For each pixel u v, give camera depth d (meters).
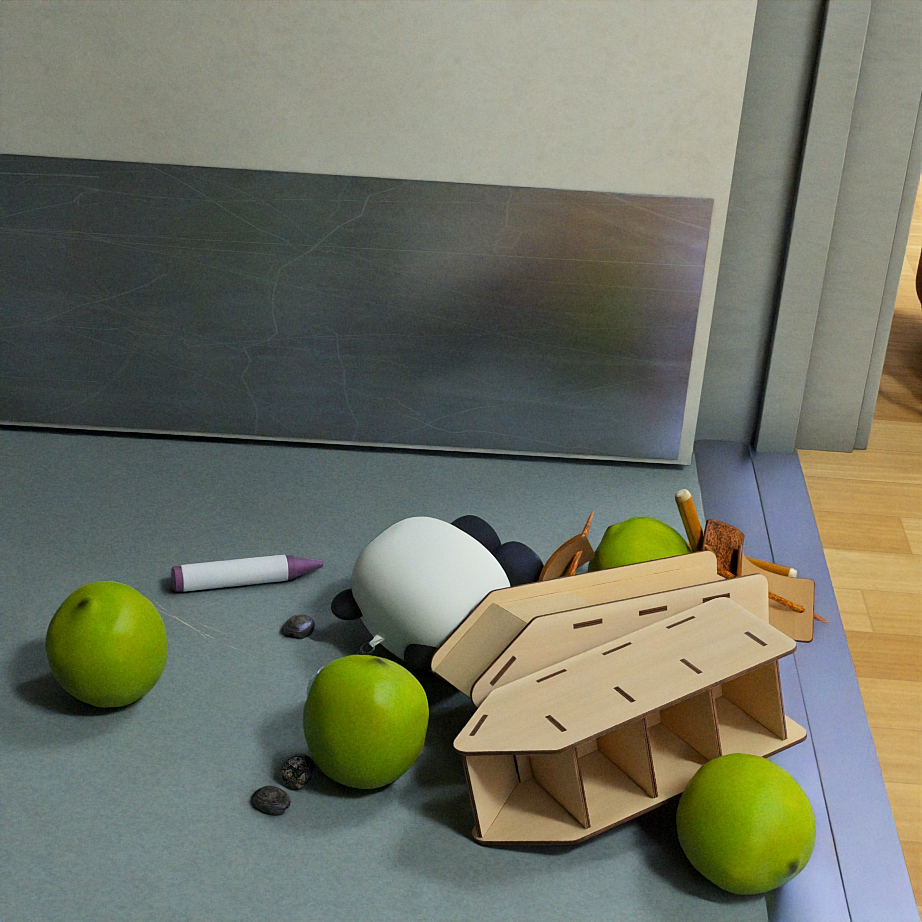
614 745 0.980
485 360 1.273
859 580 1.207
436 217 1.223
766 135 1.249
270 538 1.202
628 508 1.269
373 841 0.948
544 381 1.281
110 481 1.254
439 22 1.161
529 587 1.043
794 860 0.905
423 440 1.304
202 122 1.193
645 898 0.924
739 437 1.361
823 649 1.129
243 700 1.046
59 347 1.269
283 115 1.190
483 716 0.952
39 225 1.226
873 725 1.067
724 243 1.288
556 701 0.953
